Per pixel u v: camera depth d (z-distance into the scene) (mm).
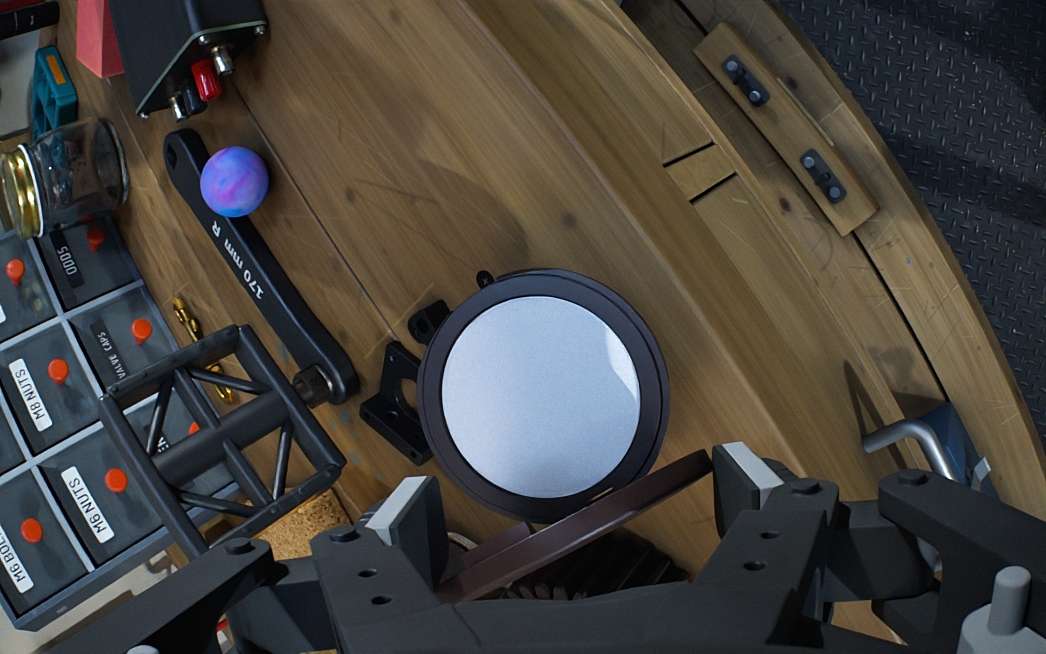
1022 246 802
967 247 866
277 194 322
